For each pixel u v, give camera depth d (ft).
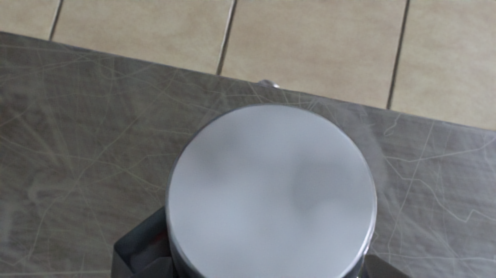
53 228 1.371
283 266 0.752
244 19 4.800
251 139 0.781
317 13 4.815
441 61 4.749
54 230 1.370
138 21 4.788
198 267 0.751
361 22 4.804
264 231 0.760
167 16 4.798
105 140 1.409
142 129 1.415
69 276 1.351
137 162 1.400
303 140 0.782
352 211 0.765
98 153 1.403
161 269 0.815
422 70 4.734
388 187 1.395
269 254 0.755
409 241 1.372
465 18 4.817
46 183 1.389
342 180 0.773
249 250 0.755
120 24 4.782
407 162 1.406
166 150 1.406
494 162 1.408
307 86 4.703
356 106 1.430
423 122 1.424
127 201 1.383
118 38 4.760
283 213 0.764
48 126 1.414
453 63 4.747
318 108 1.428
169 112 1.423
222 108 1.426
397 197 1.391
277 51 4.753
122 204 1.382
